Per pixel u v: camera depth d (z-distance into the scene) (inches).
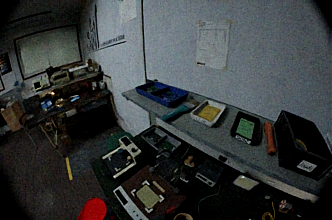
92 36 62.08
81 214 16.37
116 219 22.59
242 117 13.50
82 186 34.61
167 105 16.49
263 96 12.92
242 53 13.14
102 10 38.93
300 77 7.93
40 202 18.75
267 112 13.03
